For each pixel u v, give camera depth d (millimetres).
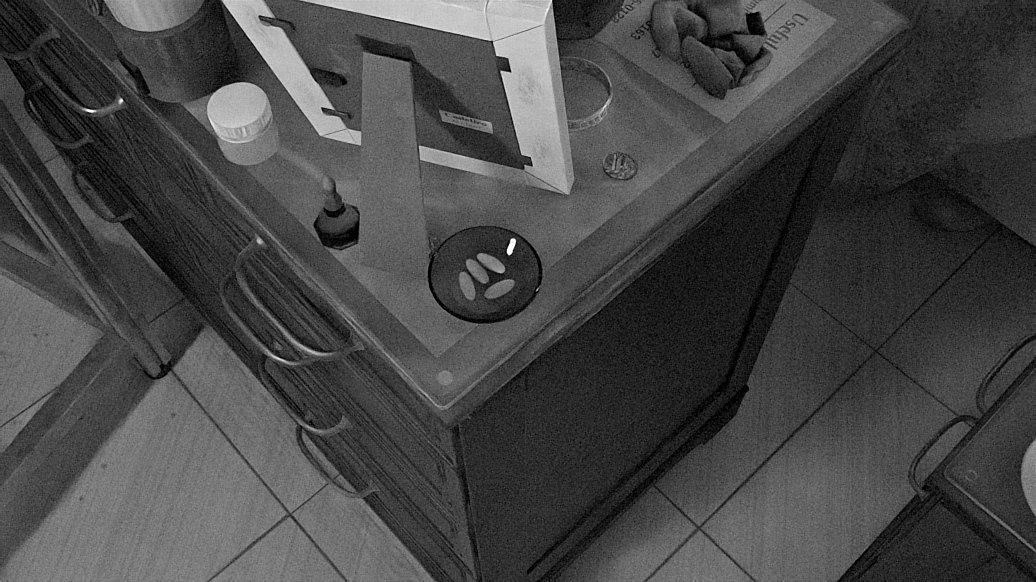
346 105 659
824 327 1536
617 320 804
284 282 861
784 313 1550
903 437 1440
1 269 1458
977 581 903
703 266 876
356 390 914
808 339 1526
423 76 576
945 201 1593
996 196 1378
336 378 958
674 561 1353
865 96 872
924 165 1346
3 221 1665
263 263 874
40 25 1032
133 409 1482
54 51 1067
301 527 1387
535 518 1040
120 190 1370
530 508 999
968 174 1393
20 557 1368
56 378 1511
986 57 1169
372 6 508
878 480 1407
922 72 1251
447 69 557
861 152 1421
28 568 1360
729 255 913
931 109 1241
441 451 780
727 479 1412
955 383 1484
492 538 950
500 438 772
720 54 744
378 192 628
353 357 824
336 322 789
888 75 1310
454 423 638
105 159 1303
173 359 1526
